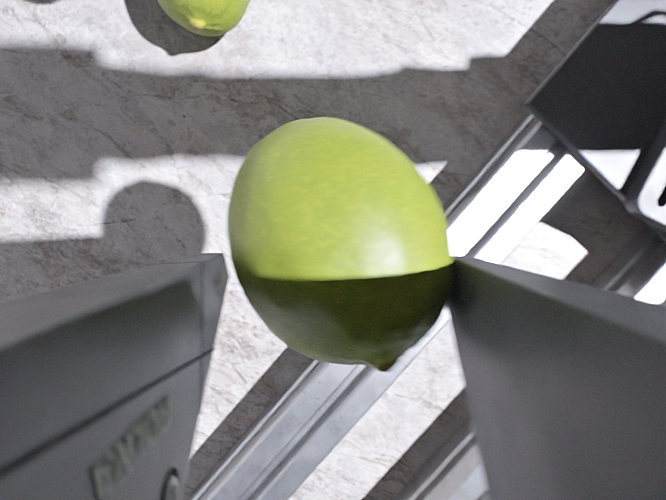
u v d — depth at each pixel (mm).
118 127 273
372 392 259
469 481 269
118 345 57
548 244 294
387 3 271
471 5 273
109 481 55
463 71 278
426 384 303
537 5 275
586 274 298
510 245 251
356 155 94
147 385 67
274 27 269
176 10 225
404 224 90
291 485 264
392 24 272
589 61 235
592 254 296
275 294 95
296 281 90
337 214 88
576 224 293
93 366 51
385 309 89
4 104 268
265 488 265
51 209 277
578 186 290
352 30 272
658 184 234
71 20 264
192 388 89
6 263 280
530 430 67
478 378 90
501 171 246
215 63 271
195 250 284
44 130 271
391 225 88
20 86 267
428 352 300
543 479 63
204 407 298
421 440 308
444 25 274
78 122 271
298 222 89
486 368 86
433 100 279
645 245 281
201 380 95
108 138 273
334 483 309
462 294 102
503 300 78
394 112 279
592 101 237
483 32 275
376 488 311
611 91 237
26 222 278
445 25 274
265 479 270
